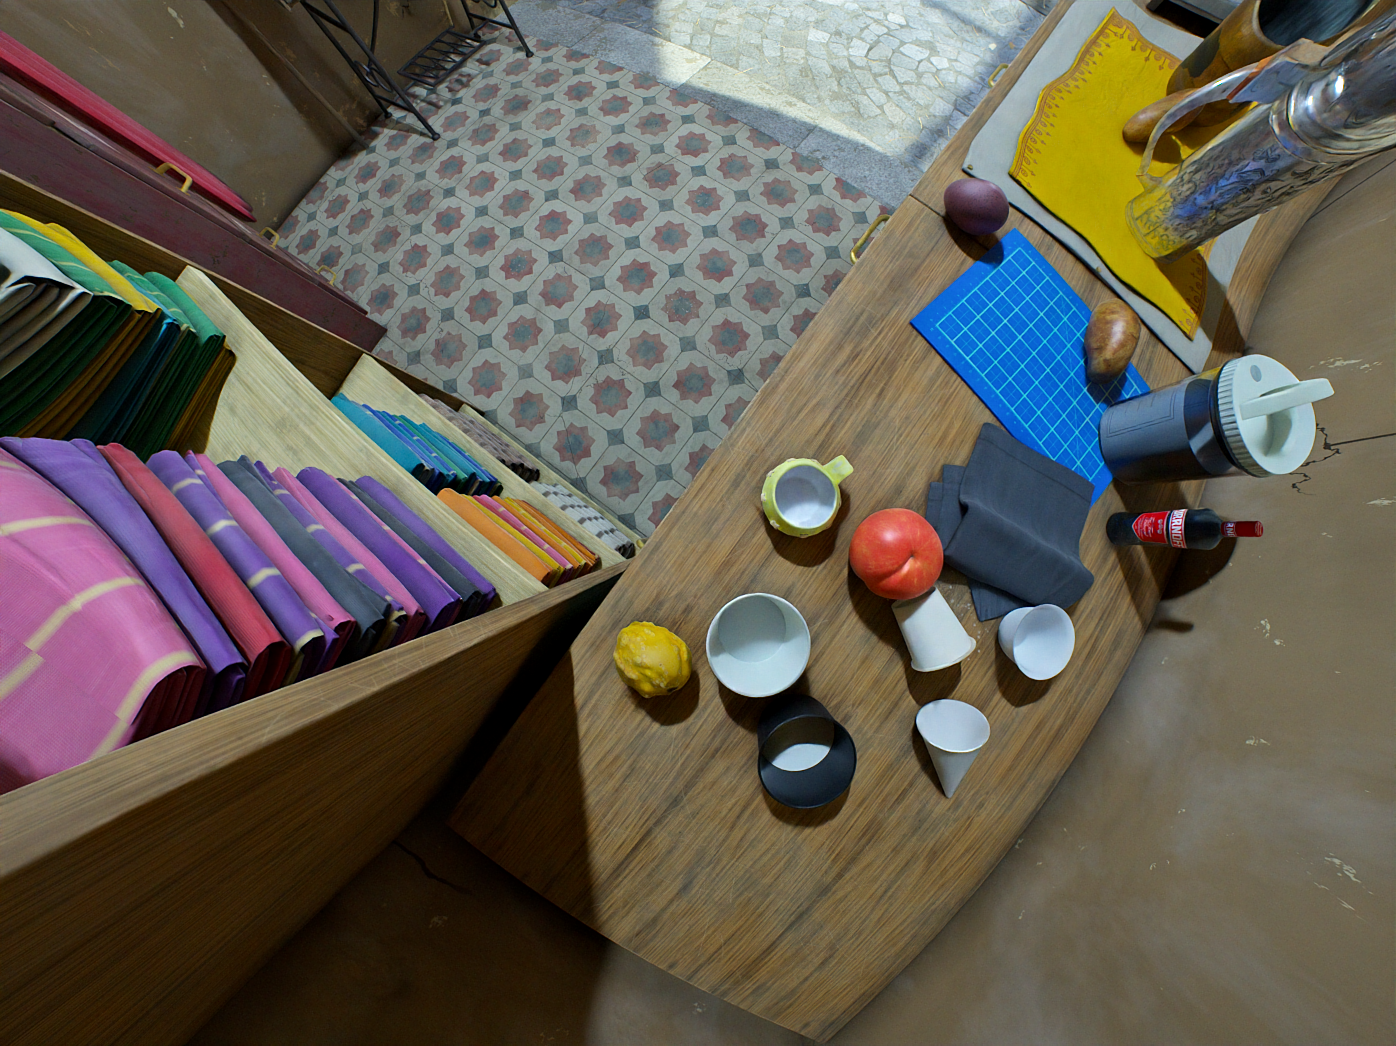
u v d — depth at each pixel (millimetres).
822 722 369
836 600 384
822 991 353
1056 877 303
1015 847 364
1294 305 373
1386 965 174
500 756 374
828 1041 350
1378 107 245
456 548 368
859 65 1354
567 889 364
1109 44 426
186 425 371
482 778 373
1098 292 407
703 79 1346
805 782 347
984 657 379
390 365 836
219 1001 177
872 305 404
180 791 74
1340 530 250
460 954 288
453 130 1337
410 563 286
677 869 366
